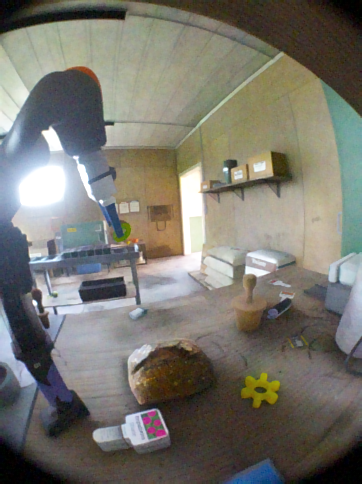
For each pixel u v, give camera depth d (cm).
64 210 397.0
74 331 47.1
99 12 73.2
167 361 27.6
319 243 145.3
